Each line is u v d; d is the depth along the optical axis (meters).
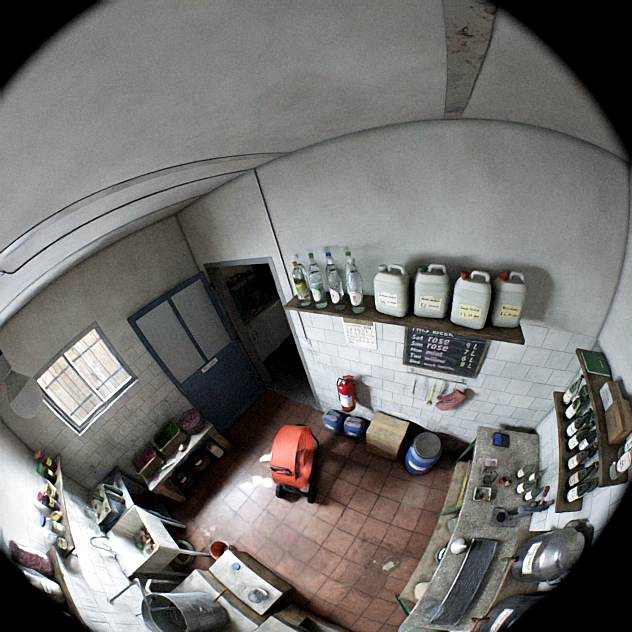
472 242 0.774
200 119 0.324
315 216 1.204
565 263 0.462
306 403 2.921
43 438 0.941
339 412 2.473
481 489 0.803
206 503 1.901
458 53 0.101
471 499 0.789
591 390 0.294
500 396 1.054
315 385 2.394
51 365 1.167
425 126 0.590
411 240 0.967
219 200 1.547
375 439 1.810
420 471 1.579
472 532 0.600
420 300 0.953
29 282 0.586
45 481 0.657
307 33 0.121
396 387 1.652
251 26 0.093
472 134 0.488
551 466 0.504
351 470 1.969
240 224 1.585
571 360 0.574
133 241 1.702
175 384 2.153
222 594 0.667
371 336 1.499
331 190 1.048
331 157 0.927
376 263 1.164
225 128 0.428
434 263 0.958
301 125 0.572
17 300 0.617
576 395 0.469
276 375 3.545
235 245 1.767
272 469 1.588
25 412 0.176
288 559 1.263
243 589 0.823
